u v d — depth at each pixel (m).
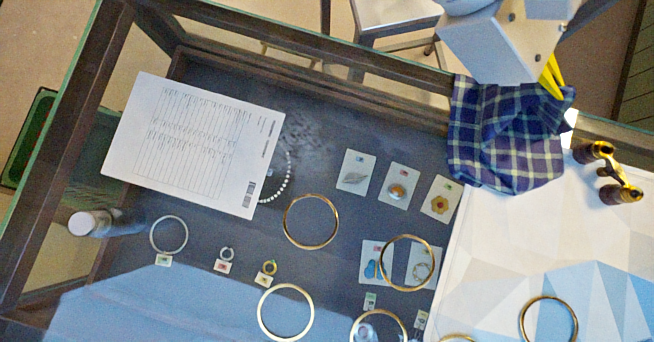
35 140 1.133
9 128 1.419
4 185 1.081
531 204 0.452
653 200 0.454
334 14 1.482
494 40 0.254
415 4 0.501
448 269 0.442
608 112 1.437
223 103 0.469
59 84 1.442
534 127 0.464
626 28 1.480
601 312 0.437
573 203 0.453
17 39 1.463
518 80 0.283
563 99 0.357
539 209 0.452
